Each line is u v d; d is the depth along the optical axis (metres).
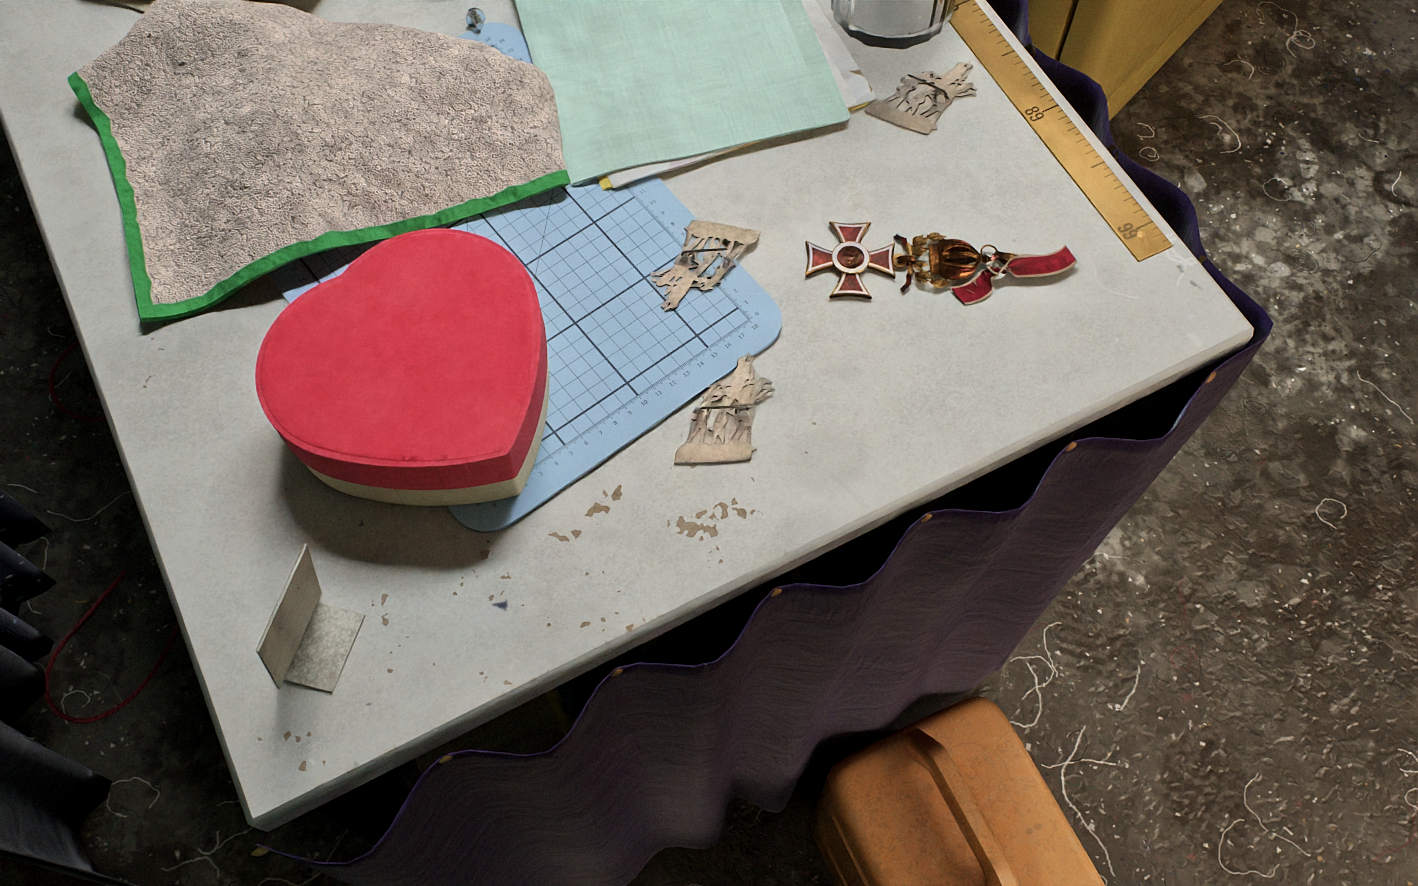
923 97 0.794
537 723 1.183
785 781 1.177
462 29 0.818
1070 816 1.384
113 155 0.767
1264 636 1.474
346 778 0.613
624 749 0.806
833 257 0.737
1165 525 1.533
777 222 0.755
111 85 0.773
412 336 0.650
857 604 0.692
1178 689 1.446
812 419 0.697
